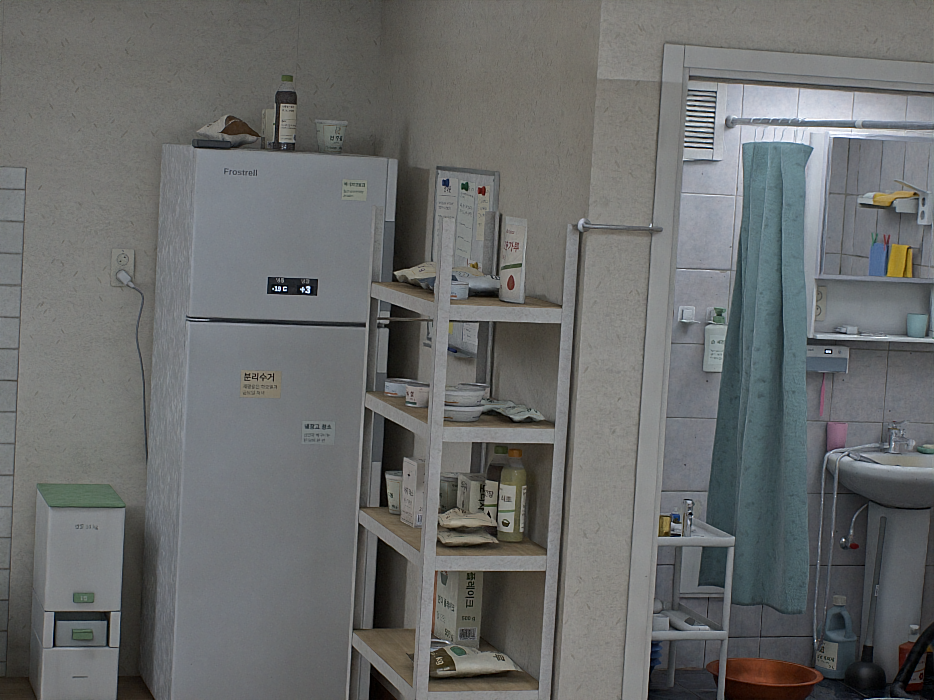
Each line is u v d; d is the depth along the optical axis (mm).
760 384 7330
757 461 7344
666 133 5435
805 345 7233
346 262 6710
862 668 7809
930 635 7725
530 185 5844
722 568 7699
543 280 5720
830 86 5627
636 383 5492
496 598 6016
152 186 7233
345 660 6835
